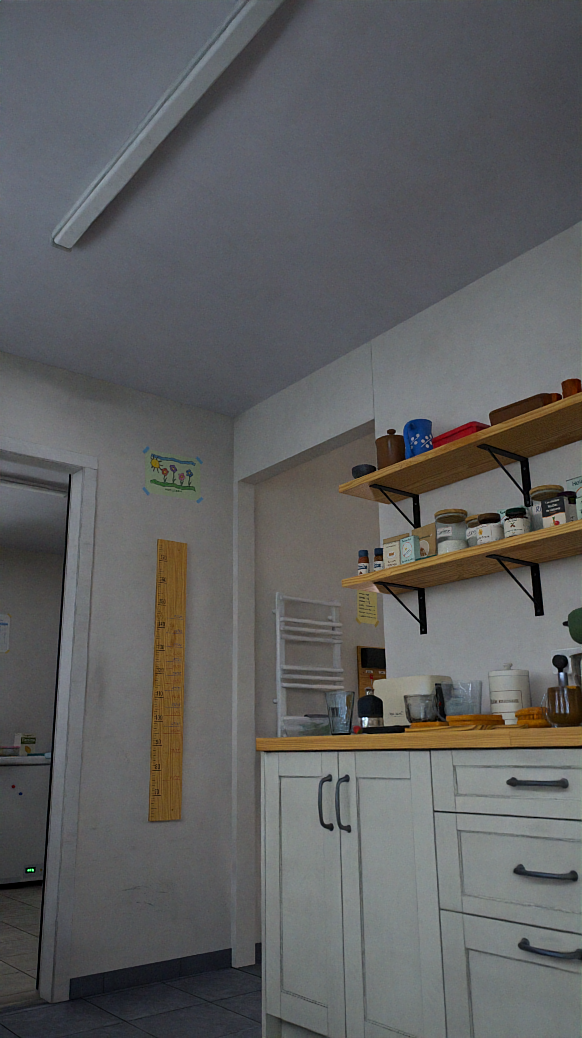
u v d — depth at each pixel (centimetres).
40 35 190.2
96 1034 260.4
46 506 551.5
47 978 298.3
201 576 375.5
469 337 290.5
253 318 315.8
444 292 299.7
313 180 239.9
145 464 370.1
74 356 344.0
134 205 249.7
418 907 192.6
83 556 340.1
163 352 341.6
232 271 284.7
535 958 166.7
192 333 326.5
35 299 300.5
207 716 360.8
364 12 185.5
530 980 167.4
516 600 256.5
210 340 332.2
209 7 183.6
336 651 408.3
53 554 682.4
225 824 354.2
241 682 371.3
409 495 296.8
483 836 182.1
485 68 201.2
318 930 218.7
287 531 414.4
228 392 380.5
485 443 248.3
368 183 241.5
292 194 245.8
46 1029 265.7
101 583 343.3
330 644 415.3
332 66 200.0
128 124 217.5
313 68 200.5
